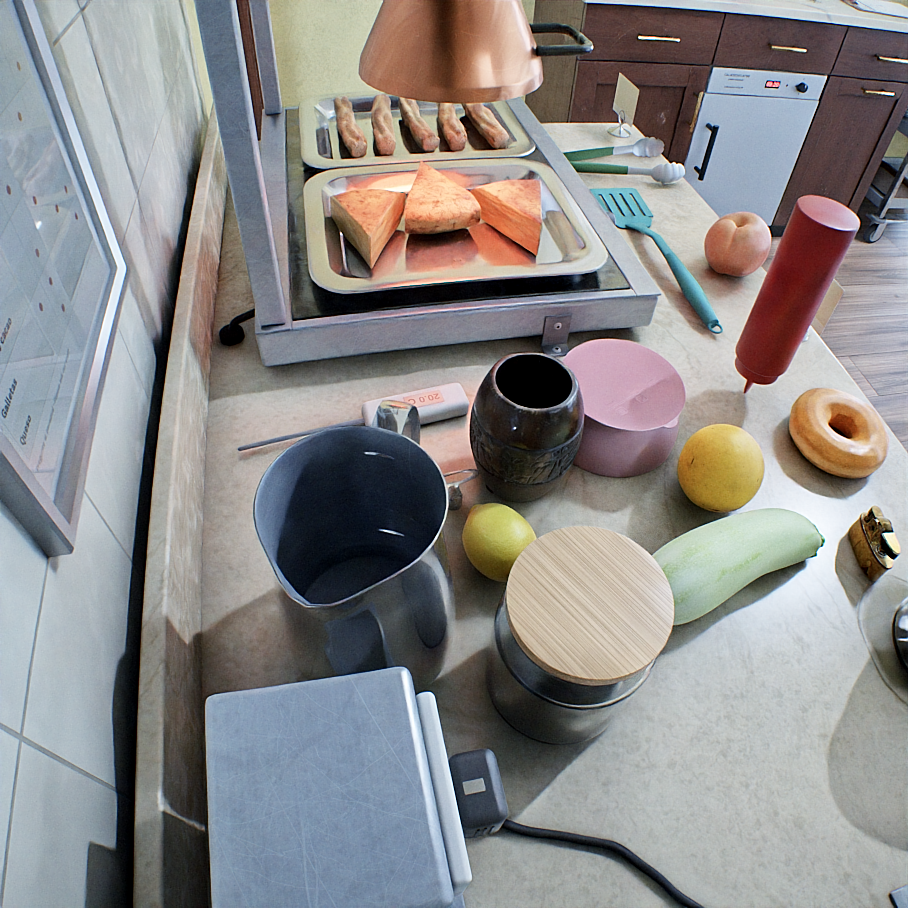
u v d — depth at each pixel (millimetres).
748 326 571
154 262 554
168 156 636
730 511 519
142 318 504
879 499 560
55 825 252
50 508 277
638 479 561
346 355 618
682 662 457
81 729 297
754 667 455
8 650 245
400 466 372
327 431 355
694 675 451
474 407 490
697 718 431
